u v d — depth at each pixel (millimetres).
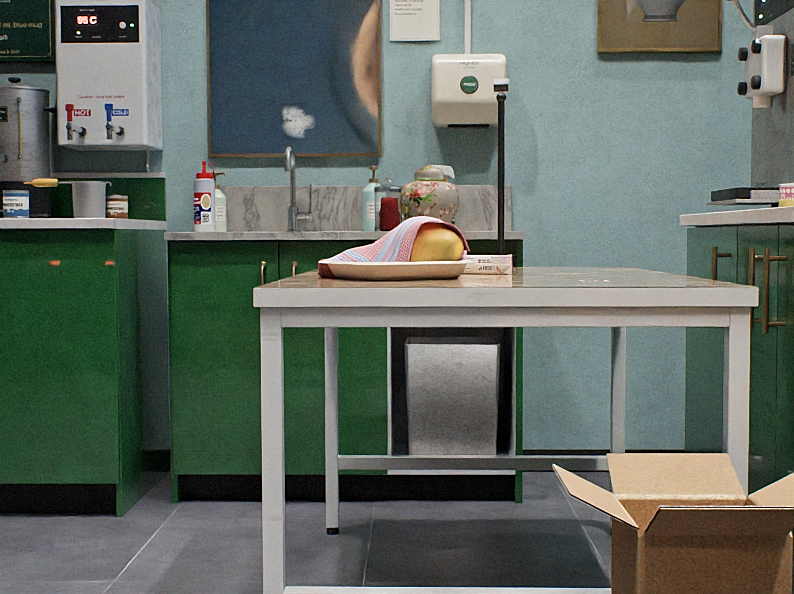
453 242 2180
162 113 3857
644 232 3850
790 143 2624
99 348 3239
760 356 2338
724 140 3828
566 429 3892
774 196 2600
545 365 3881
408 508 3383
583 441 3893
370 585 2639
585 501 1528
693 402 2904
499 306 1861
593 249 3856
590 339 3873
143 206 3855
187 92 3851
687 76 3819
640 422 3886
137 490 3465
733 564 1522
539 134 3838
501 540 3025
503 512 3331
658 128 3830
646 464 1795
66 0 3607
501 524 3193
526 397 3888
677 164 3835
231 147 3836
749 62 2738
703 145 3830
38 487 3336
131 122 3625
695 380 2882
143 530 3139
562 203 3850
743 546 1521
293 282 2080
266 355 1886
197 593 2583
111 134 3490
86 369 3243
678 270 3855
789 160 2631
